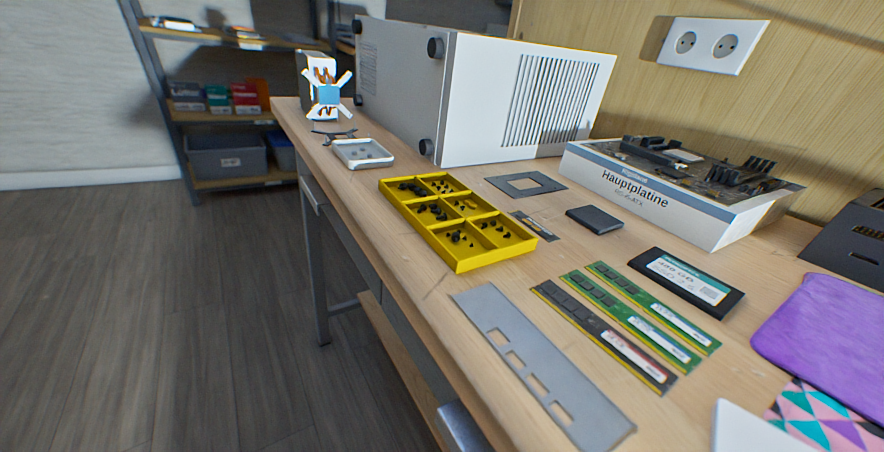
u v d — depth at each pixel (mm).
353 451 980
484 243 377
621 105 820
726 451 212
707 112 680
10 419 965
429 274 330
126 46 1783
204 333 1243
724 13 633
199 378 1101
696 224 451
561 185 571
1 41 1605
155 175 2105
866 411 257
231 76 2060
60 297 1306
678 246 449
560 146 702
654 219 496
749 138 635
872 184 536
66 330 1195
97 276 1410
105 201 1860
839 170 557
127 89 1862
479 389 234
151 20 1593
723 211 424
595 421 222
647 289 358
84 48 1721
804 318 341
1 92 1675
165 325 1252
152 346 1176
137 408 1009
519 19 1026
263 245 1718
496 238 397
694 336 303
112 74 1808
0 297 1282
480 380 239
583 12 854
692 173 533
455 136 544
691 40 679
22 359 1101
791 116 587
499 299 310
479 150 587
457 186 498
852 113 538
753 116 625
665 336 300
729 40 632
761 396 262
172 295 1372
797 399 264
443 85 509
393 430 1044
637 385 253
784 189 528
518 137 628
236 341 1232
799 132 583
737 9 618
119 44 1768
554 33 935
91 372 1084
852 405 260
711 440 223
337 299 1475
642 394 247
